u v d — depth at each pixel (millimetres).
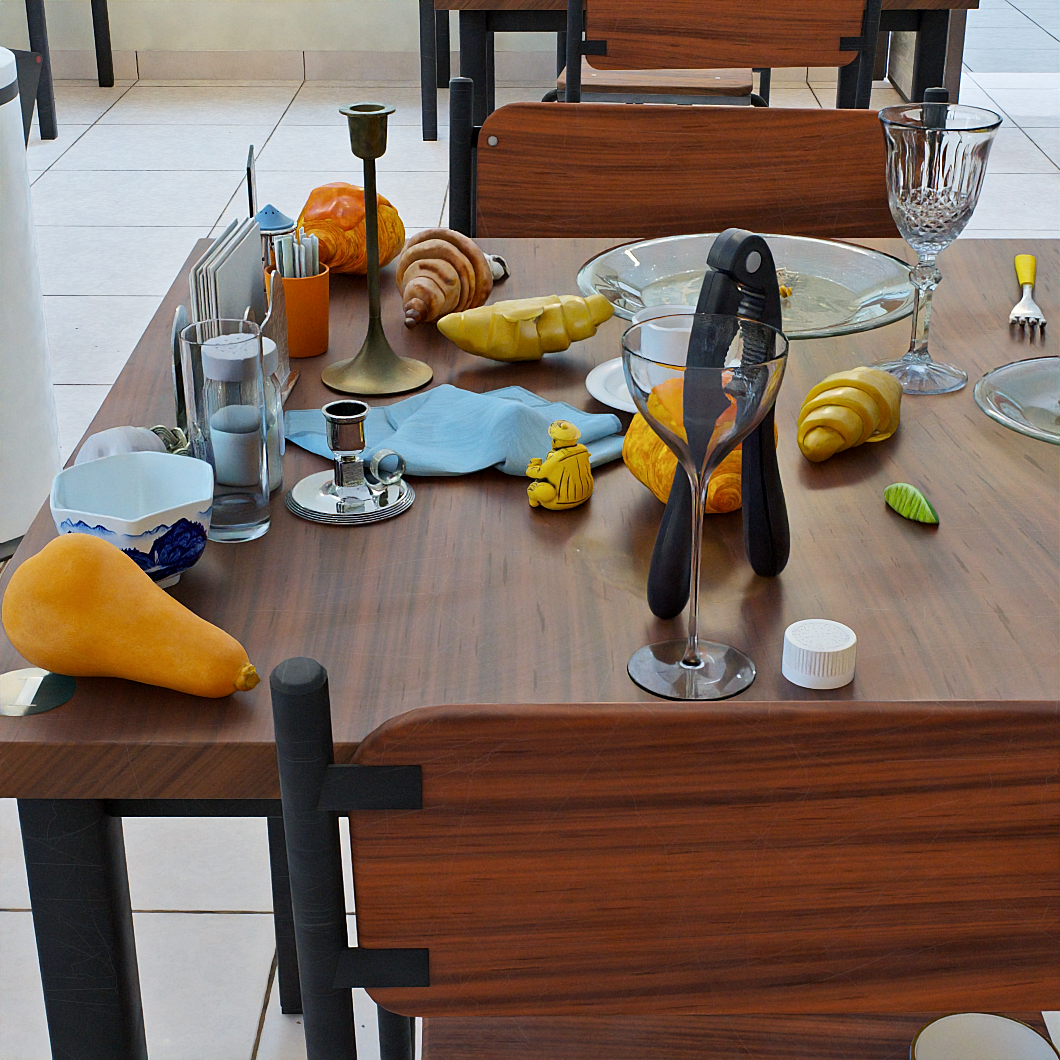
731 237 876
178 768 833
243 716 849
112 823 910
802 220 1685
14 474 2704
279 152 4964
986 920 773
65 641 842
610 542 1016
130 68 5813
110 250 4140
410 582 972
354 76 5811
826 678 868
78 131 5187
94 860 896
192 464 985
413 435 1124
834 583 970
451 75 5805
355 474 1056
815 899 764
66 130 5198
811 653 864
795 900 764
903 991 797
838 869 755
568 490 1047
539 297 1276
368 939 774
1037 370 1261
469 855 747
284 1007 1798
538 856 748
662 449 1025
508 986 791
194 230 4285
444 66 5676
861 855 750
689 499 908
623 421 1177
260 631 923
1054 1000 801
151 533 925
